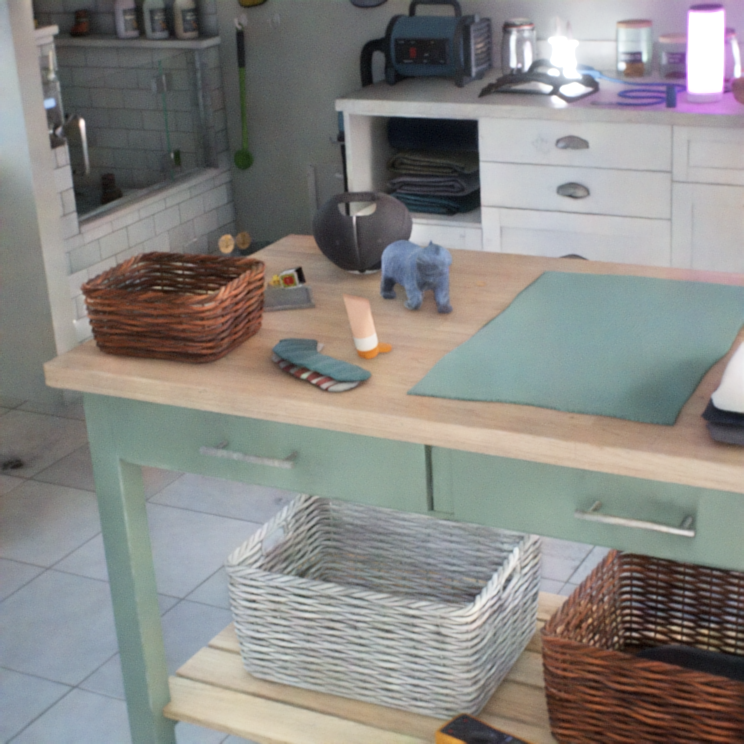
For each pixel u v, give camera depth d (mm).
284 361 2341
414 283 2538
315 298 2664
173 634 3349
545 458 2039
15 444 4437
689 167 4059
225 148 5422
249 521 3863
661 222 4152
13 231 4547
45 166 4484
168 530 3839
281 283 2644
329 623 2616
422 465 2182
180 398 2313
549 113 4171
